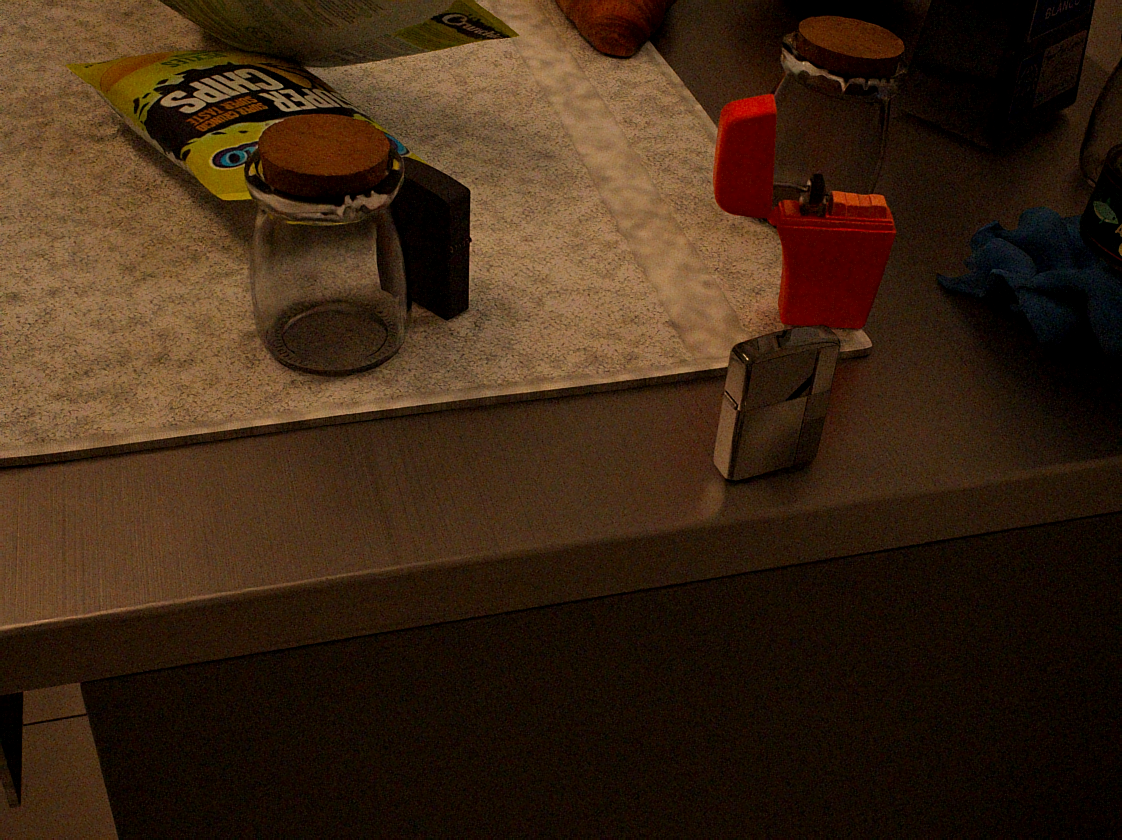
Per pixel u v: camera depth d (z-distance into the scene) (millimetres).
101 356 532
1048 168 696
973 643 573
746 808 606
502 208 631
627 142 685
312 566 459
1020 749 637
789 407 488
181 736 481
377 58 667
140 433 499
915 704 590
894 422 533
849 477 507
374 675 488
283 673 475
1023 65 682
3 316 546
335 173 480
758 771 591
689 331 565
